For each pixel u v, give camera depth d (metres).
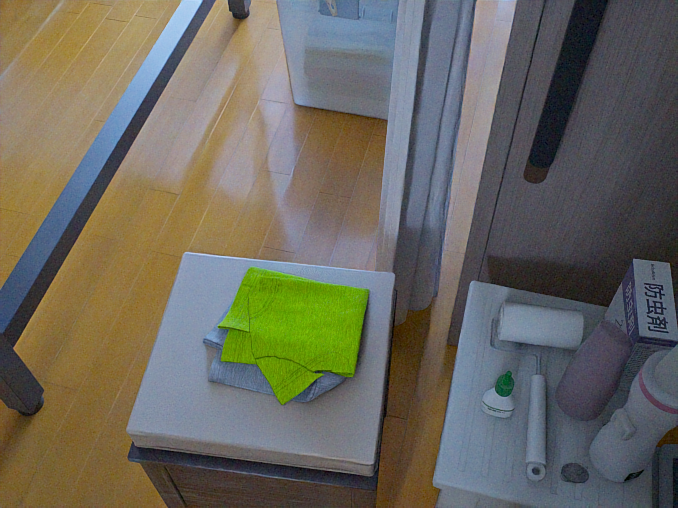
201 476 0.973
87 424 1.333
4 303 1.224
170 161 1.723
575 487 0.858
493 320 0.963
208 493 1.027
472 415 0.914
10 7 2.096
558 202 1.032
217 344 0.939
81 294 1.503
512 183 1.026
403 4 0.896
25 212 1.637
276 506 1.033
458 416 0.914
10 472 1.282
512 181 1.023
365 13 1.545
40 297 1.279
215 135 1.772
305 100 1.800
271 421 0.884
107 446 1.308
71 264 1.549
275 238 1.581
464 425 0.907
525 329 0.938
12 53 1.972
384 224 1.240
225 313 0.974
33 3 2.106
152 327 1.453
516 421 0.908
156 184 1.681
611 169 0.959
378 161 1.712
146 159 1.728
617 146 0.927
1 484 1.270
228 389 0.910
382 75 1.717
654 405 0.708
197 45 1.979
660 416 0.715
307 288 0.974
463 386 0.938
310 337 0.924
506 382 0.852
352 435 0.872
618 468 0.828
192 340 0.953
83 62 1.945
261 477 0.896
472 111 1.807
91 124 1.803
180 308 0.983
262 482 0.959
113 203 1.648
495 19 2.026
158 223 1.612
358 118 1.799
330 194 1.655
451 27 0.898
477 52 1.941
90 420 1.338
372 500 0.944
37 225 1.614
